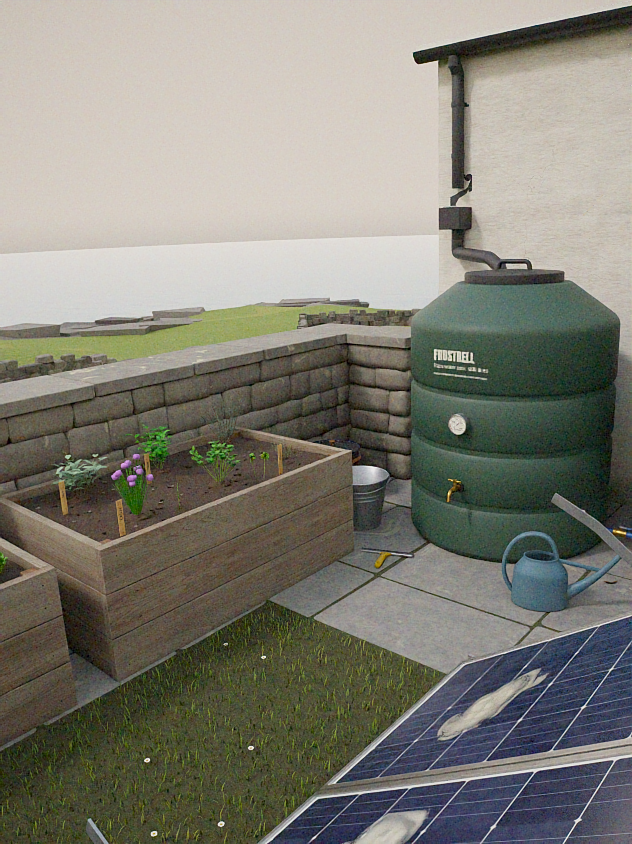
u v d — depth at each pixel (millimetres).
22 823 1759
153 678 2369
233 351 3725
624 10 3058
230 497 2639
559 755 1182
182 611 2523
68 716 2181
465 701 1749
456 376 2981
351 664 2411
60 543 2402
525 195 3689
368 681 2314
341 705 2158
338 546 3184
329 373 4212
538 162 3604
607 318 2946
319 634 2604
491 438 2959
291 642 2559
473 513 3085
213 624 2651
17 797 1848
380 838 1228
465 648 2472
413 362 3269
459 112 3766
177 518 2456
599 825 922
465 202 3925
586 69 3342
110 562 2258
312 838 1386
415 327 3193
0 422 2721
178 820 1764
